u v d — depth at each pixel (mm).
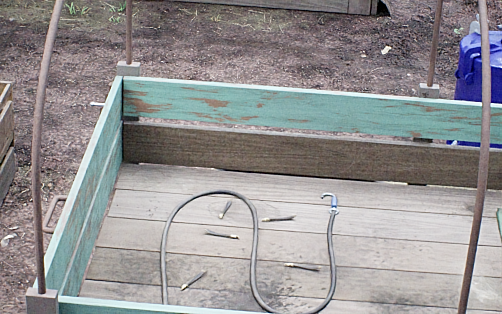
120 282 2435
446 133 2765
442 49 4830
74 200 2279
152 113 2785
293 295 2426
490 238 2648
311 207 2724
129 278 2443
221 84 2747
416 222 2691
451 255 2581
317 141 2795
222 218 2664
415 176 2824
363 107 2746
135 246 2548
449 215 2724
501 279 2510
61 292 2213
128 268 2476
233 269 2494
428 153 2793
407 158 2803
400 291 2456
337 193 2784
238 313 1997
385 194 2791
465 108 2731
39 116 1849
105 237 2571
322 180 2832
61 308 2003
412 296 2442
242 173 2840
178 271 2477
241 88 2741
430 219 2705
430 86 2736
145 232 2597
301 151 2810
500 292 2469
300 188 2794
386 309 2398
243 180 2812
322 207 2726
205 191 2742
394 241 2619
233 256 2536
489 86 1862
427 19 5089
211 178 2813
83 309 2001
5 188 3640
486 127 1837
